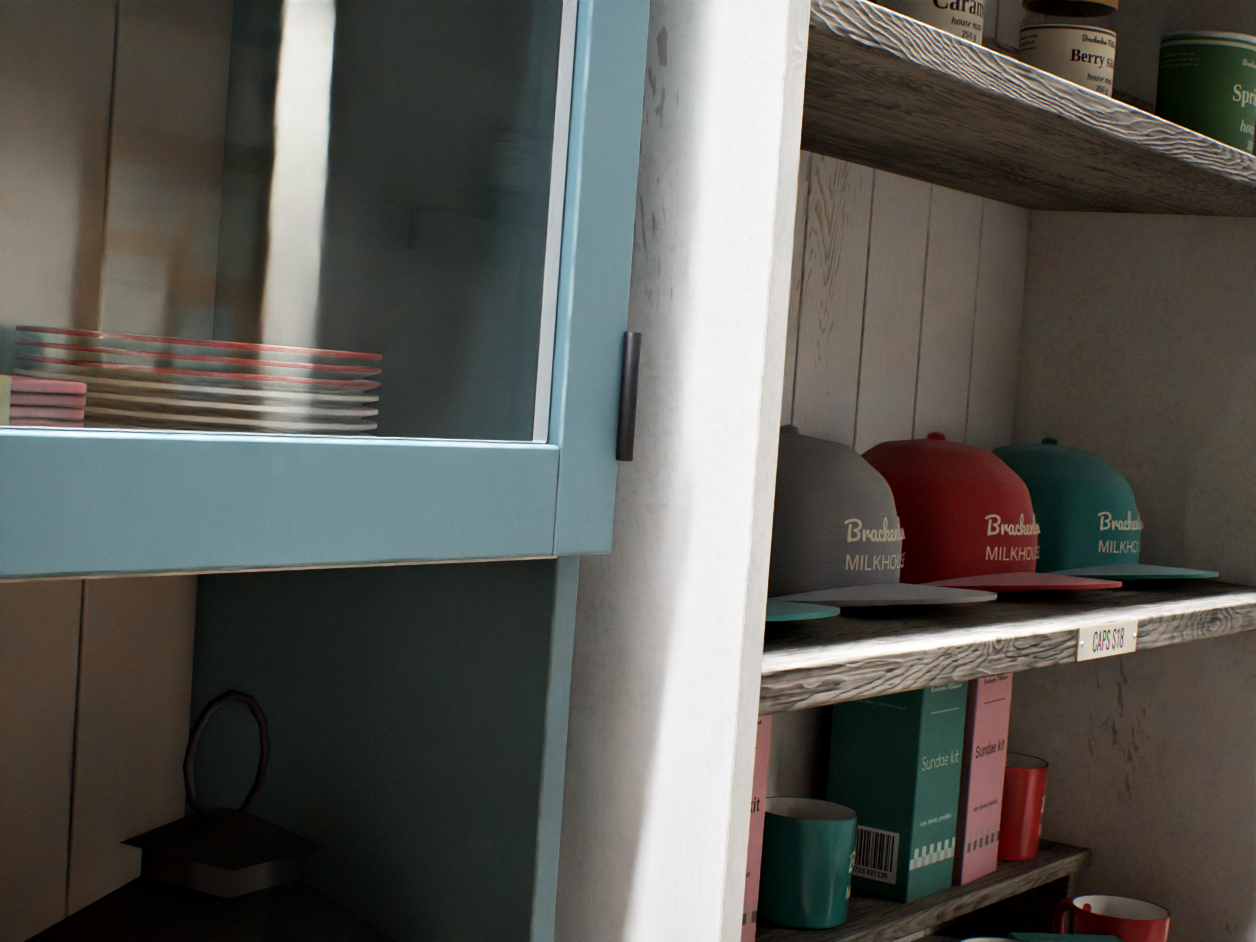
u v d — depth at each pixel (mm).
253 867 1027
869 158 1744
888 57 1198
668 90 1137
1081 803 2064
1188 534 2001
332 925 1051
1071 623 1502
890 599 1417
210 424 951
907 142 1606
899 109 1419
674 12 1135
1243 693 1970
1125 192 1838
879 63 1223
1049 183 1819
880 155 1714
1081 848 2032
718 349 1119
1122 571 1819
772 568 1467
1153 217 2020
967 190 1946
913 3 1394
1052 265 2081
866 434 1855
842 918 1662
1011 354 2085
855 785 1786
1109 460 2047
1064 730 2074
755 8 1105
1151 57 2021
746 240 1109
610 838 1160
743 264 1110
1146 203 1920
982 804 1863
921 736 1753
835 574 1472
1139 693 2029
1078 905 1867
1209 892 1988
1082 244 2063
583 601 1170
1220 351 1983
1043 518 1852
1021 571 1695
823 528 1470
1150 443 2023
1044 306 2086
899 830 1762
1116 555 1867
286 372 967
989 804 1878
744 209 1110
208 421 946
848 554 1475
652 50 1143
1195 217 1996
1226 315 1979
